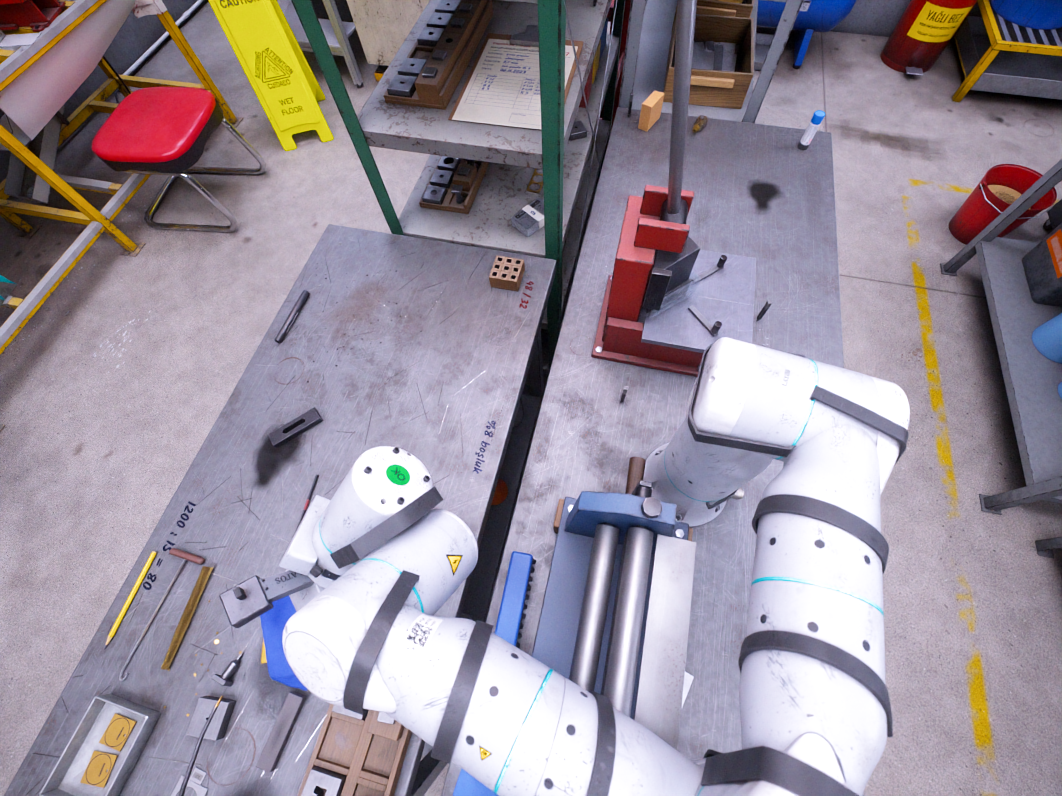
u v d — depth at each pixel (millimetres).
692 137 1278
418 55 1040
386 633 415
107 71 2581
